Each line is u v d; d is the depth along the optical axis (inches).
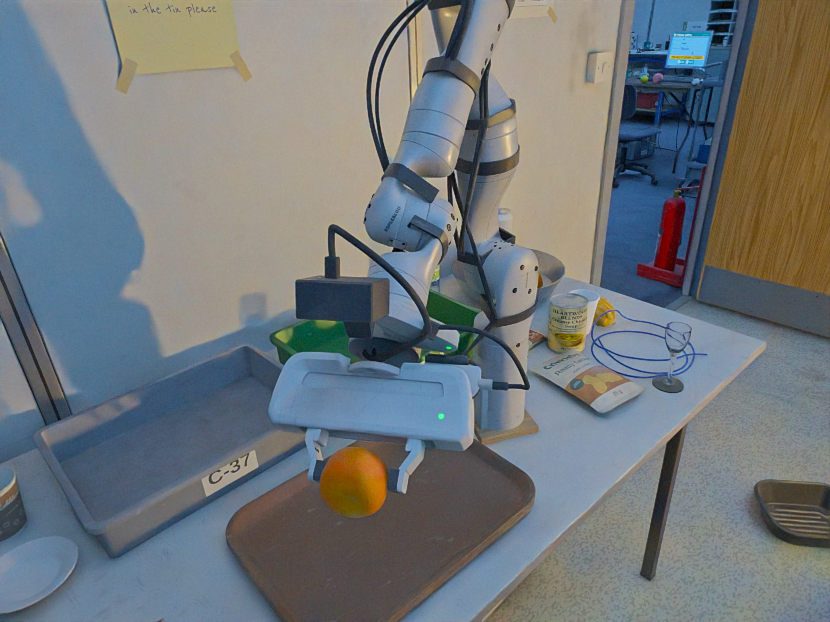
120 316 42.69
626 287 128.17
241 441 40.31
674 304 119.92
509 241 35.81
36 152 36.08
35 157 36.13
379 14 49.22
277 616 28.69
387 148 54.35
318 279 18.20
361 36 48.72
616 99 76.55
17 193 36.10
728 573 63.81
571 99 71.13
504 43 60.30
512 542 32.07
